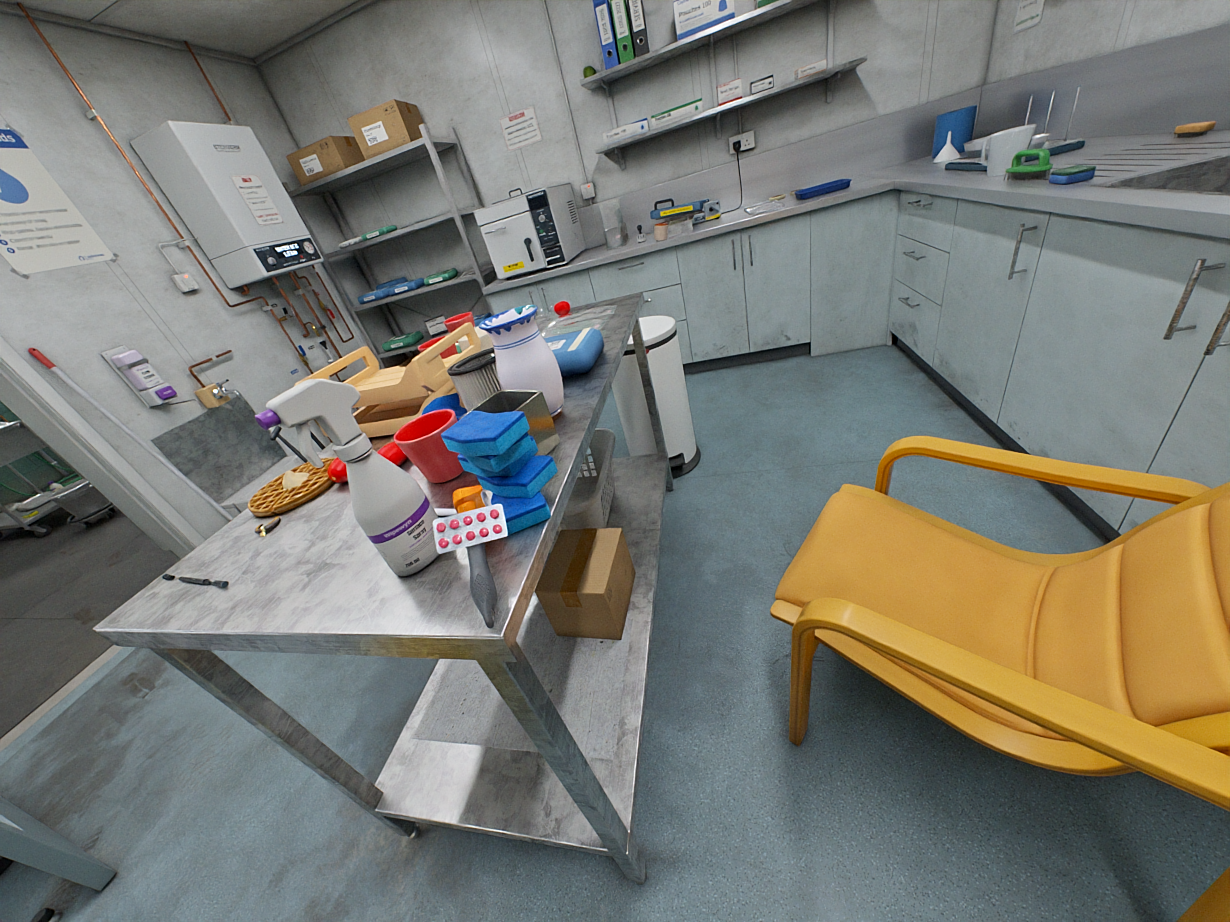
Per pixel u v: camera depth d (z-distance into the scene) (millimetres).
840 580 928
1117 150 1452
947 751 964
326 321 3287
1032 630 828
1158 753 509
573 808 889
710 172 2818
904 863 840
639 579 1350
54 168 1989
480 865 1013
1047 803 857
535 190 2661
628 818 851
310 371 3054
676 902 877
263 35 2708
